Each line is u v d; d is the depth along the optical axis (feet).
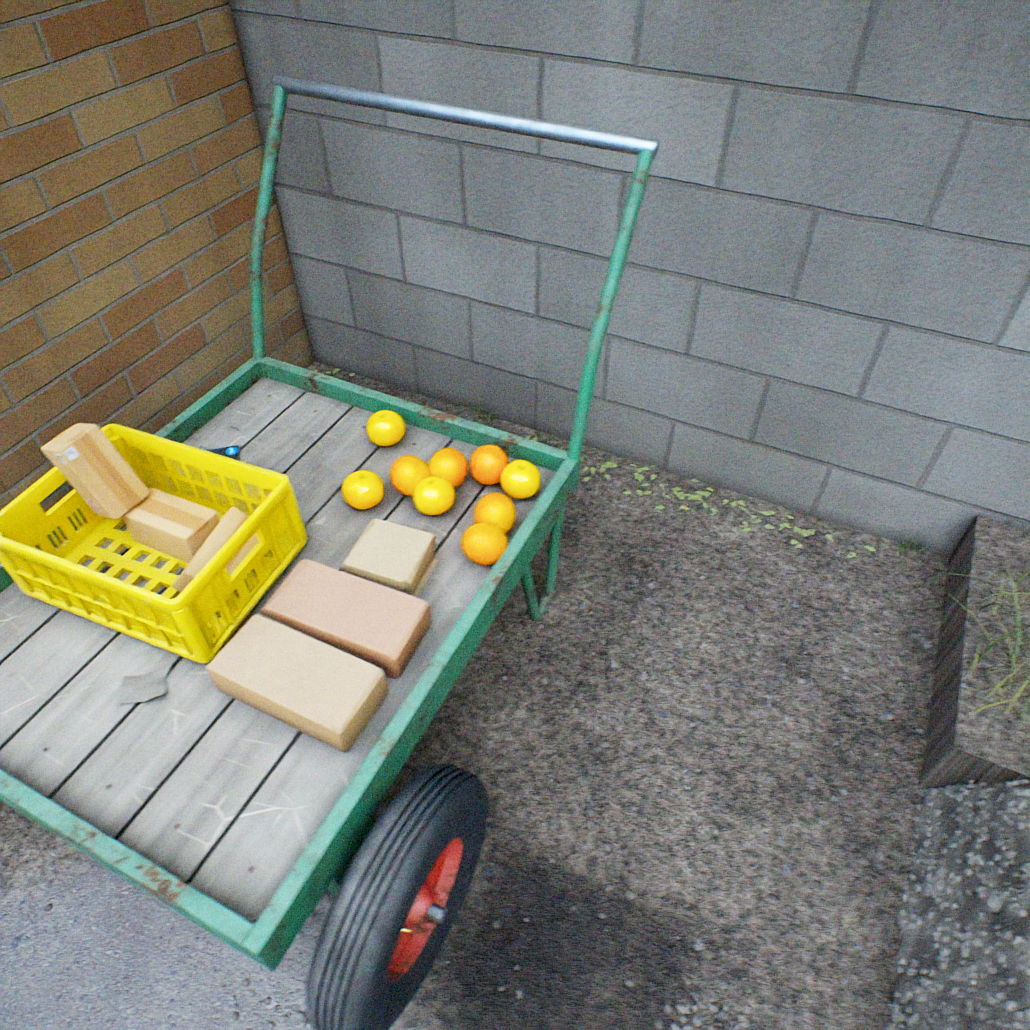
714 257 5.362
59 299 5.264
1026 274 4.561
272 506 4.158
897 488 5.926
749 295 5.431
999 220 4.441
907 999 3.884
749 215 5.063
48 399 5.428
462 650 4.067
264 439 5.339
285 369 5.704
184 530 4.328
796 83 4.446
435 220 6.217
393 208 6.327
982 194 4.394
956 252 4.653
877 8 4.053
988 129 4.182
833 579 5.979
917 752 4.952
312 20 5.548
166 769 3.639
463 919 4.284
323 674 3.758
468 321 6.769
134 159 5.442
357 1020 3.183
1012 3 3.803
